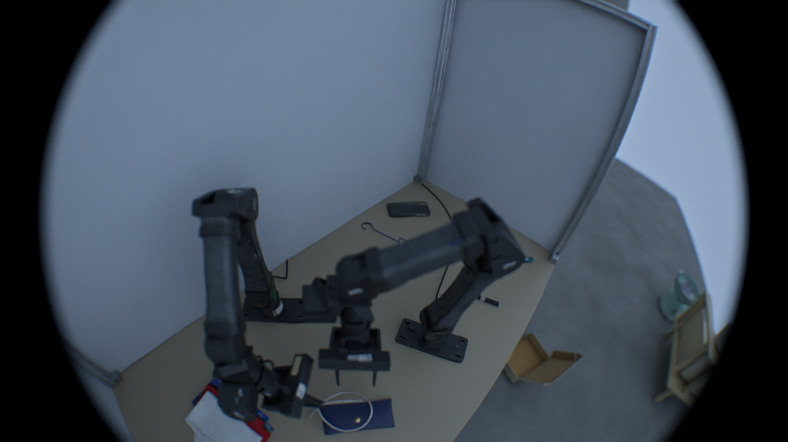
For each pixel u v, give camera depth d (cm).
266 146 59.8
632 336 145.1
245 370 36.5
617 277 191.6
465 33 82.2
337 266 45.2
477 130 99.1
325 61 59.4
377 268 41.4
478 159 104.8
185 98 38.5
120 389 38.1
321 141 72.8
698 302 107.0
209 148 48.1
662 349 131.2
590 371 128.5
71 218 25.5
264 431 44.4
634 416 96.2
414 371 62.7
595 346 142.4
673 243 239.7
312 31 51.8
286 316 69.2
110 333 38.3
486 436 104.2
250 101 50.4
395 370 62.6
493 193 107.1
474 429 107.6
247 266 53.0
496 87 85.9
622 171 378.8
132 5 19.6
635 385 113.9
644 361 126.9
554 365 120.5
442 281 84.8
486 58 82.6
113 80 24.4
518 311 78.3
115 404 33.3
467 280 49.8
